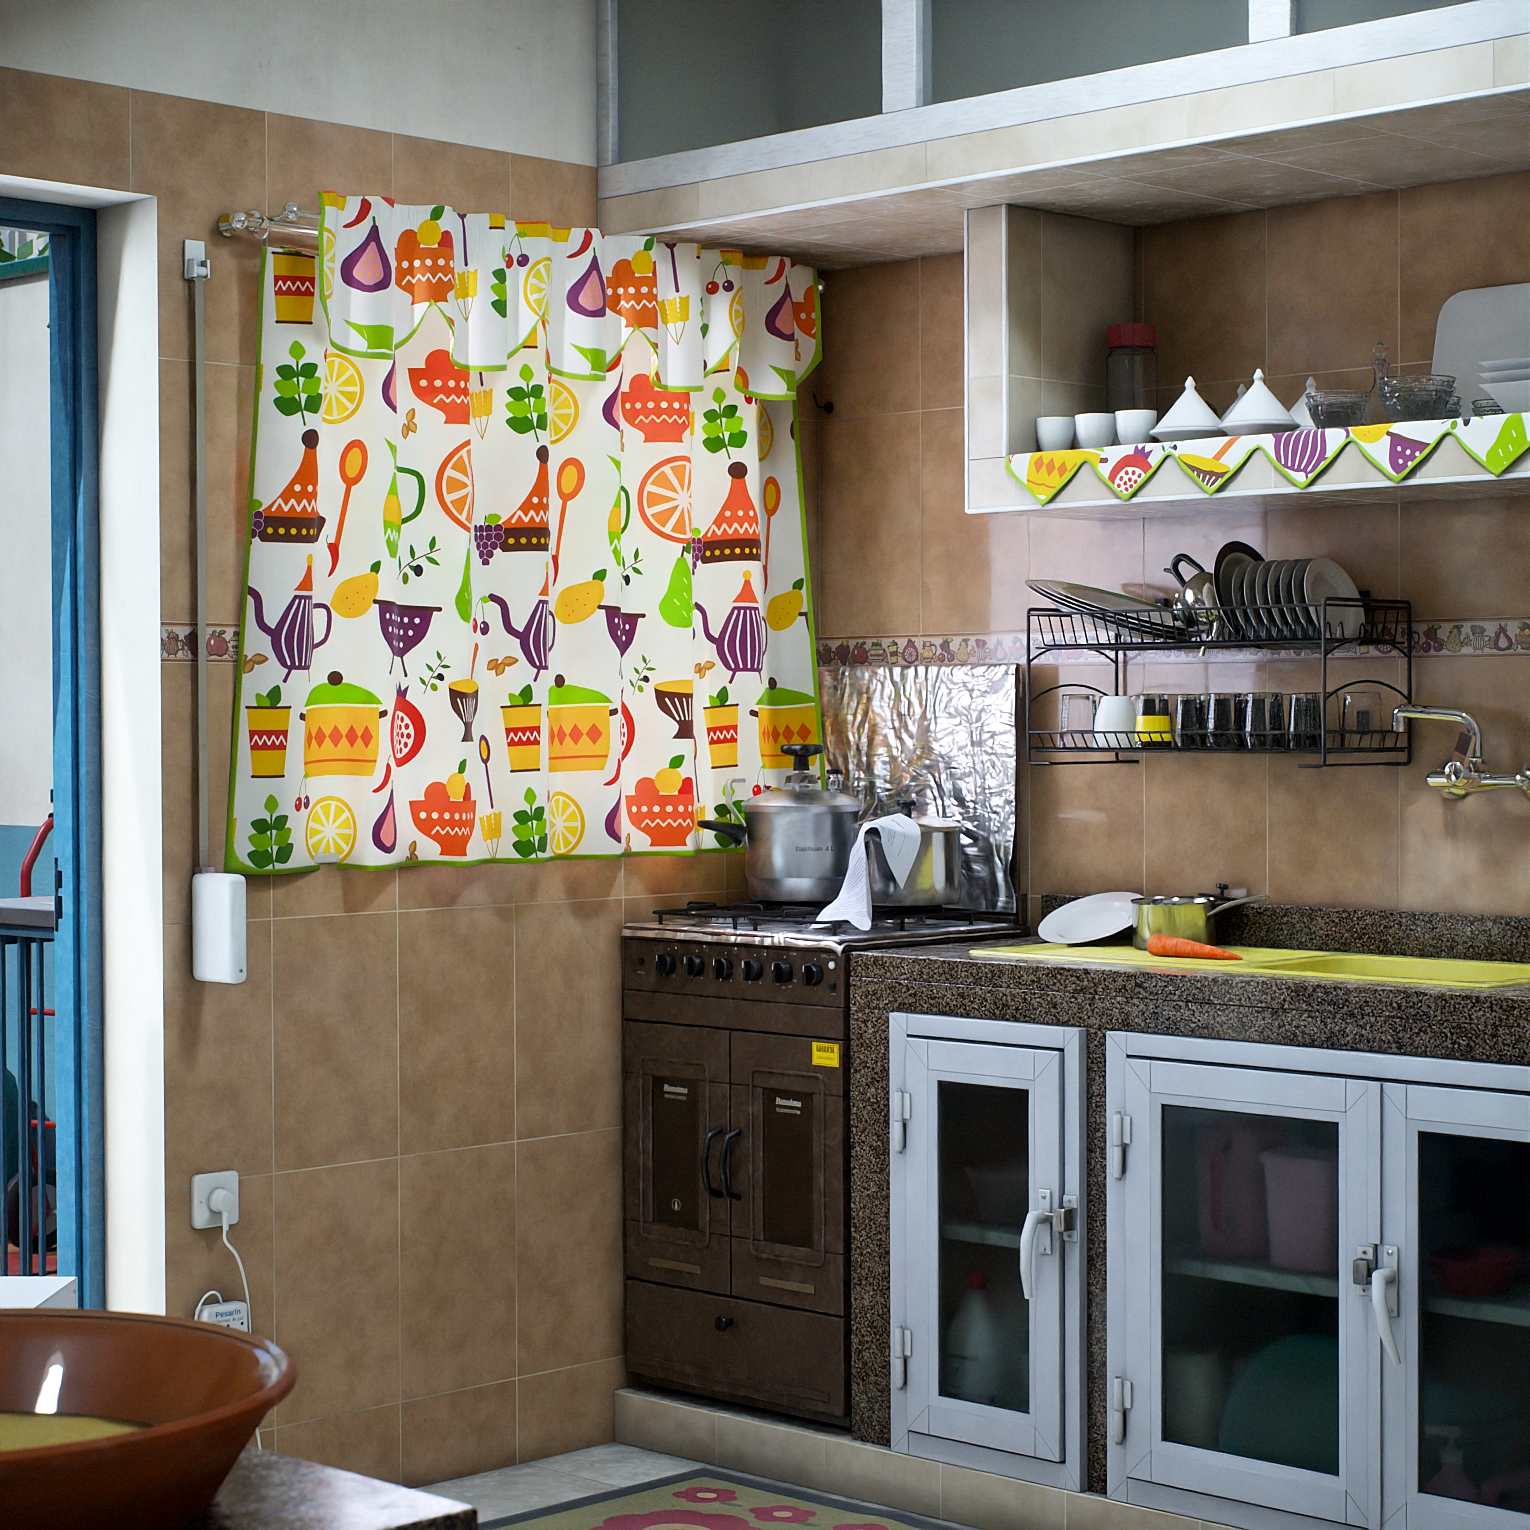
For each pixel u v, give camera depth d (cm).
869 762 551.9
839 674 557.0
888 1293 490.7
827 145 489.9
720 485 543.8
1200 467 464.8
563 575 520.5
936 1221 480.5
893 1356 487.8
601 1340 531.4
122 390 471.0
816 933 507.4
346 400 484.5
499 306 491.4
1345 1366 427.2
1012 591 535.9
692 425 544.2
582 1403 528.4
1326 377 489.8
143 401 467.2
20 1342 196.5
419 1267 502.3
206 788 469.3
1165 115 443.2
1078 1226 461.2
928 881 518.1
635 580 532.5
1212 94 437.3
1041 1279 465.2
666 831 531.2
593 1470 513.7
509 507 507.1
